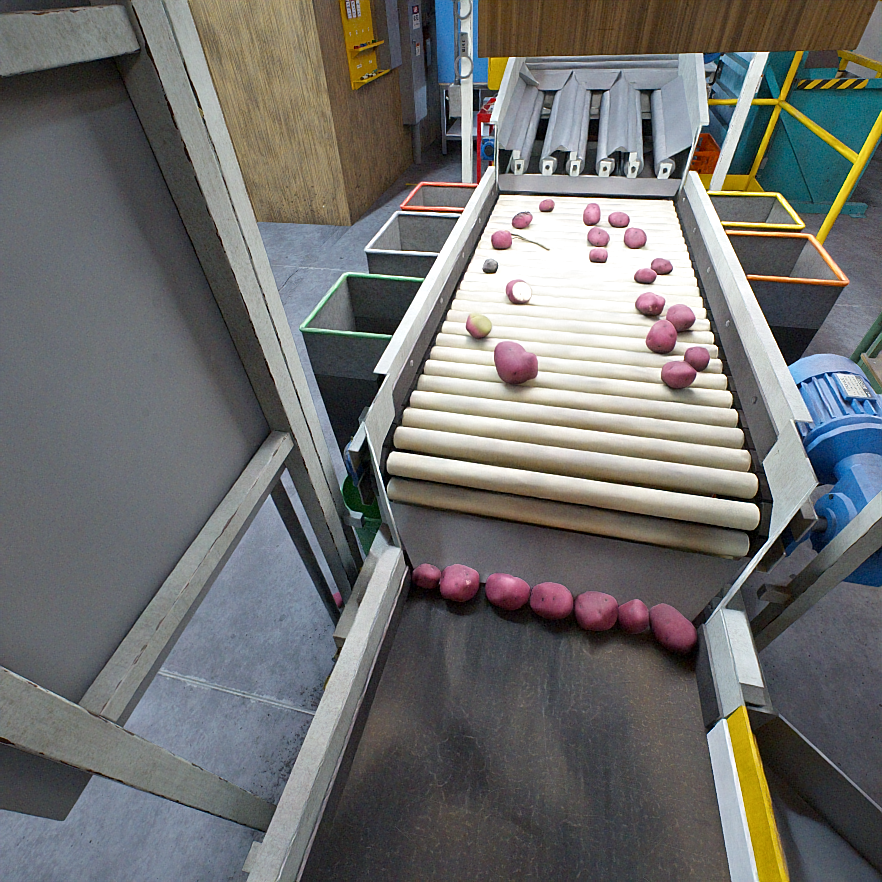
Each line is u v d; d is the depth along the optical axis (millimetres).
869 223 4024
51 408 397
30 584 400
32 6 344
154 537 528
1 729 353
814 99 3854
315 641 1665
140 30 387
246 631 1701
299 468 780
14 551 383
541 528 954
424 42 5721
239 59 3697
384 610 809
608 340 1222
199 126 460
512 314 1360
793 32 412
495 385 1104
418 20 4991
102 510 458
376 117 4666
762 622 1049
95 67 394
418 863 632
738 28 418
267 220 4607
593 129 2828
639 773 705
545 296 1398
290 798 581
